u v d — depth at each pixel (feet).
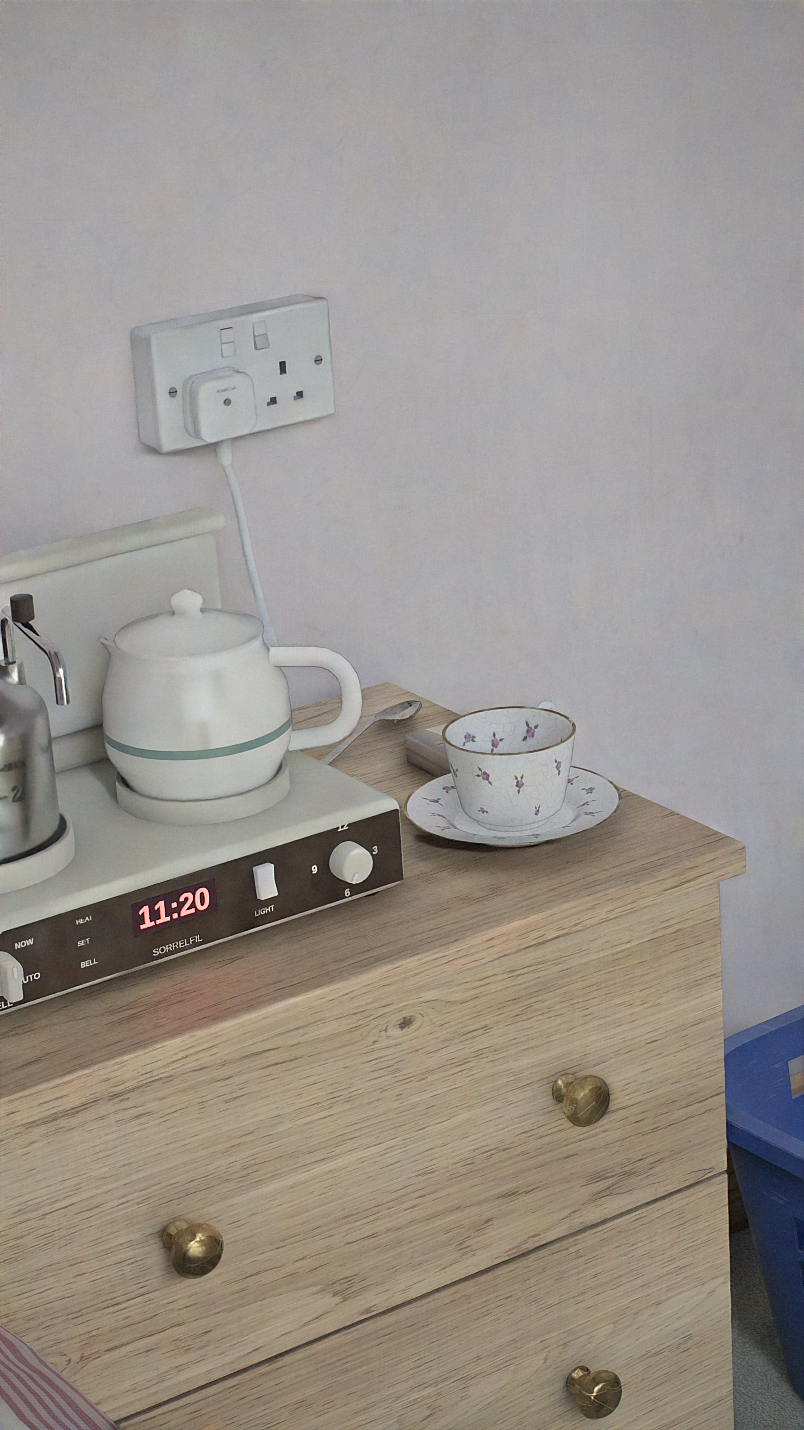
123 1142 5.852
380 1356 6.366
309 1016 5.975
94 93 6.804
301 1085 6.060
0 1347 5.027
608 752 8.163
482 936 6.172
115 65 6.815
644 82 7.650
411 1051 6.197
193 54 6.917
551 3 7.430
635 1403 6.833
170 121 6.929
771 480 8.236
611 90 7.599
